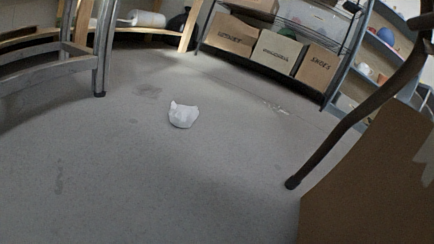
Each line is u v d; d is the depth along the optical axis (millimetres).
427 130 70
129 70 682
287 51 1105
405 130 113
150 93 546
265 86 1165
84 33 570
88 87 462
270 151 459
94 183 223
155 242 181
